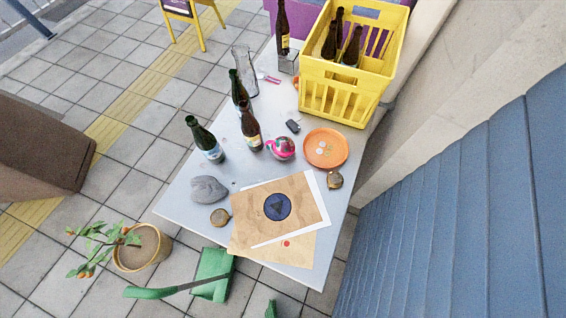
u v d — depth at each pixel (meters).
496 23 0.408
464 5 0.607
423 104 0.641
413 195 0.716
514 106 0.427
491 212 0.390
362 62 0.867
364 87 0.639
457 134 0.569
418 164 0.749
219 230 0.656
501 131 0.434
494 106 0.465
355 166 0.748
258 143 0.728
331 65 0.611
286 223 0.660
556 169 0.305
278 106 0.870
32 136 1.207
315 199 0.695
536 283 0.281
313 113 0.836
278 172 0.740
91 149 1.588
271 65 0.976
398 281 0.613
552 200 0.297
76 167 1.455
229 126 0.827
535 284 0.282
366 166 1.174
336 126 0.824
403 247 0.657
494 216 0.380
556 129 0.326
